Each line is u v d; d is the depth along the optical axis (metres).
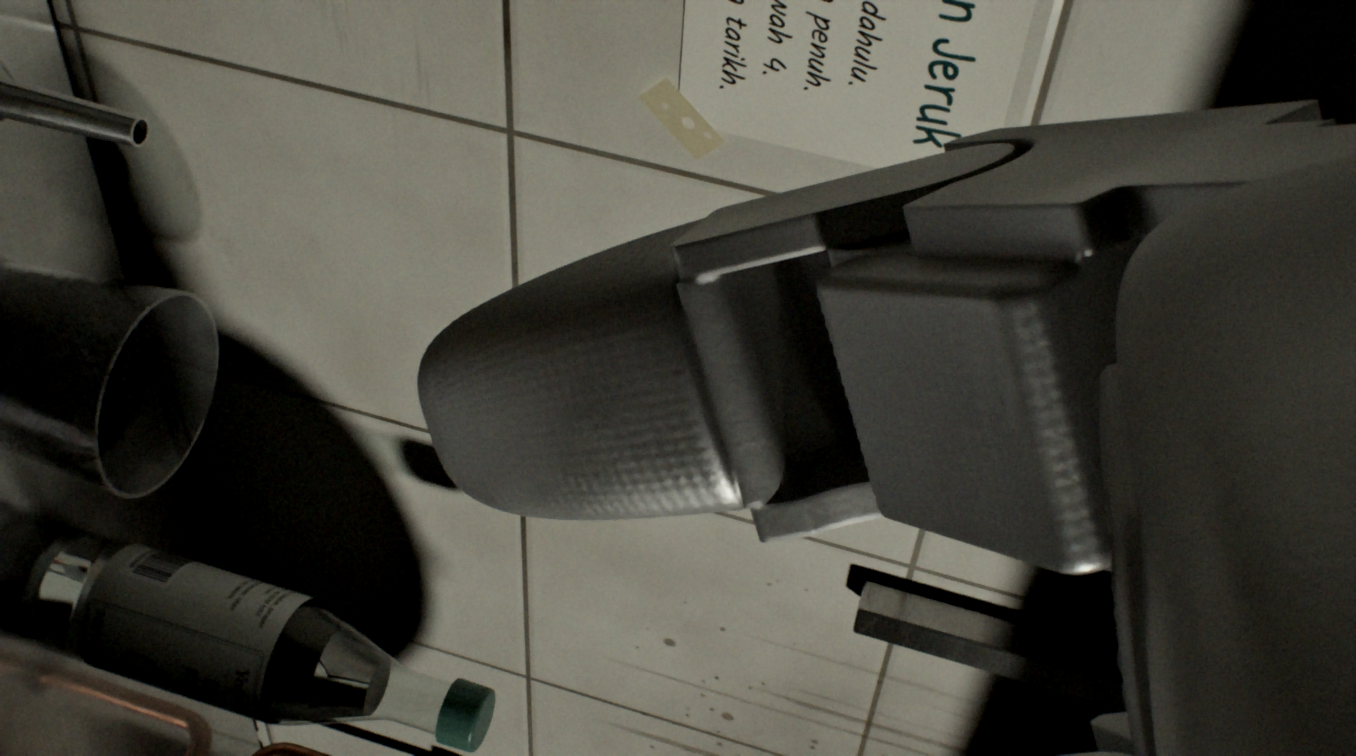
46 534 0.702
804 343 0.125
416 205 0.635
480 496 0.133
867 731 0.802
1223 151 0.089
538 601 0.815
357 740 0.999
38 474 0.683
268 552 0.868
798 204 0.117
